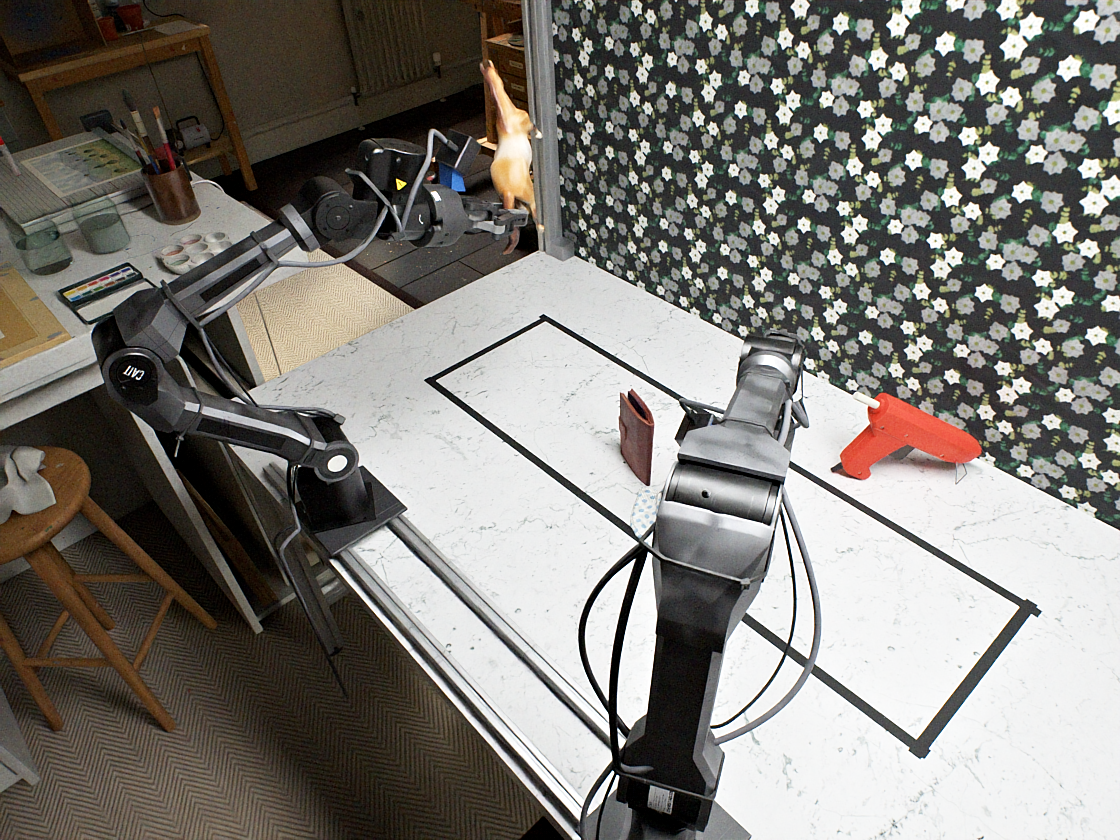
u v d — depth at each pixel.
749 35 1.110
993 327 1.048
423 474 1.204
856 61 1.011
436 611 1.012
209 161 3.969
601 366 1.387
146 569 1.690
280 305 3.031
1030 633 0.942
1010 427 1.101
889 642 0.944
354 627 1.897
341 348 1.471
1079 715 0.862
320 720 1.718
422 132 4.338
